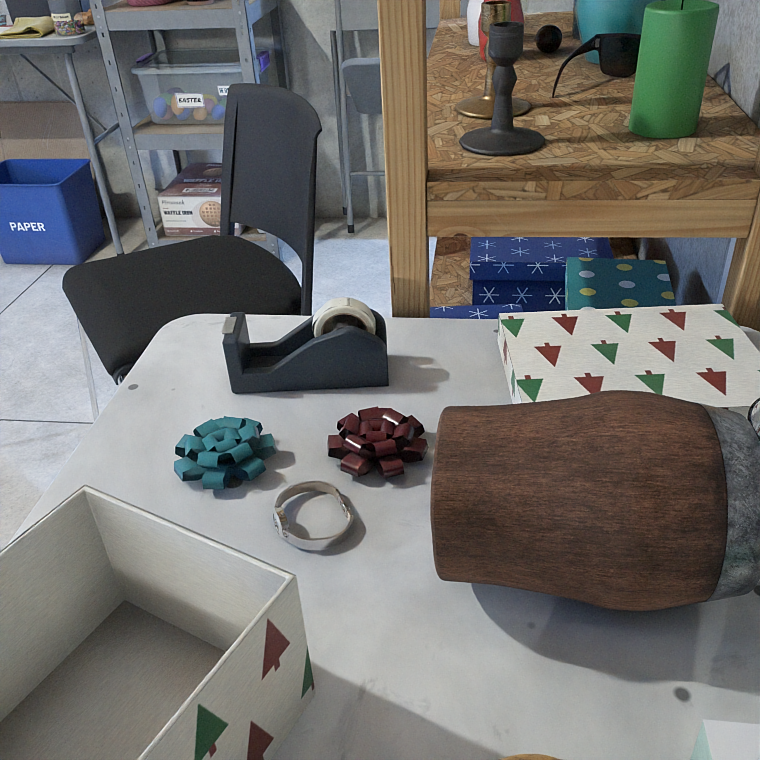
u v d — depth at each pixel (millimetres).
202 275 1484
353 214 2917
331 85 2654
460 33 1299
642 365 641
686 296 1082
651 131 790
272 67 2644
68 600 452
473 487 414
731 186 689
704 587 415
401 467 573
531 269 1127
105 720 426
